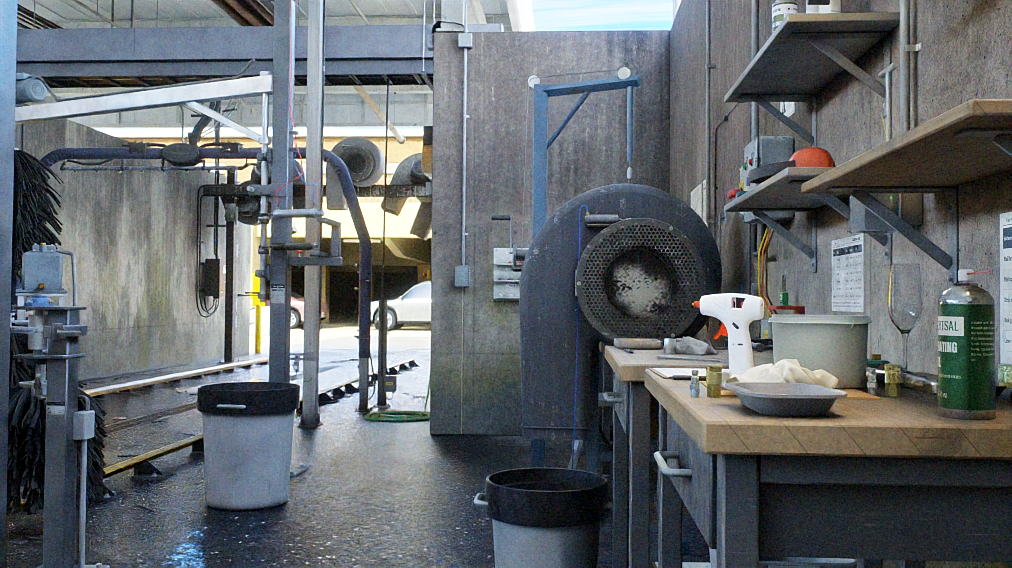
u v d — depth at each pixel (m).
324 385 10.727
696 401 1.296
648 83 6.847
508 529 2.885
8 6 2.836
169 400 9.028
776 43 2.233
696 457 1.279
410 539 3.868
